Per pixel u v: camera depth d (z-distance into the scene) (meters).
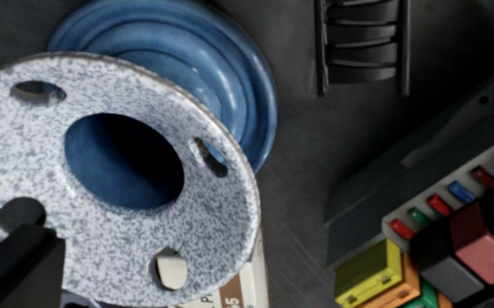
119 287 0.255
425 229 0.249
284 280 0.345
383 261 0.235
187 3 0.246
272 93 0.263
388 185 0.263
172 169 0.280
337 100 0.274
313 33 0.257
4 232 0.245
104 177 0.268
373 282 0.235
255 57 0.254
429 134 0.260
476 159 0.225
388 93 0.267
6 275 0.082
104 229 0.255
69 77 0.199
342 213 0.277
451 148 0.242
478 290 0.234
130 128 0.295
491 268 0.226
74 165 0.255
